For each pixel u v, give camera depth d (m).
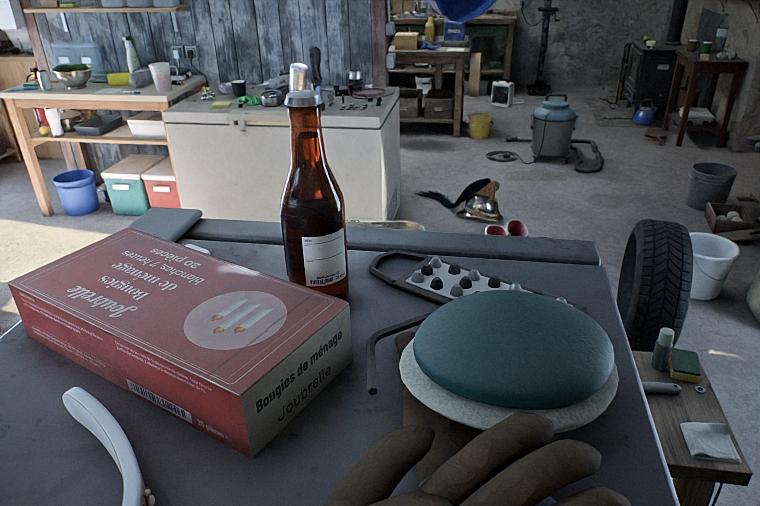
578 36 7.092
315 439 0.407
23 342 0.514
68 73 3.709
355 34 3.798
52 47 4.064
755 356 2.674
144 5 3.894
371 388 0.383
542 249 0.645
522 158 5.065
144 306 0.457
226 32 3.943
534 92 6.923
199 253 0.532
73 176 4.330
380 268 0.612
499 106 6.556
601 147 5.266
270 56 3.966
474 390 0.346
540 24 7.094
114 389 0.457
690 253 2.390
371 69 3.886
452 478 0.299
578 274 0.591
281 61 3.969
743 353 2.695
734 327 2.870
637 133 5.595
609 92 7.008
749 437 2.254
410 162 5.047
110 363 0.451
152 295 0.471
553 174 4.699
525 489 0.282
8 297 3.284
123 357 0.434
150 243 0.552
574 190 4.418
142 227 0.690
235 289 0.476
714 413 1.390
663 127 5.643
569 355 0.362
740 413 2.365
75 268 0.513
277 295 0.466
